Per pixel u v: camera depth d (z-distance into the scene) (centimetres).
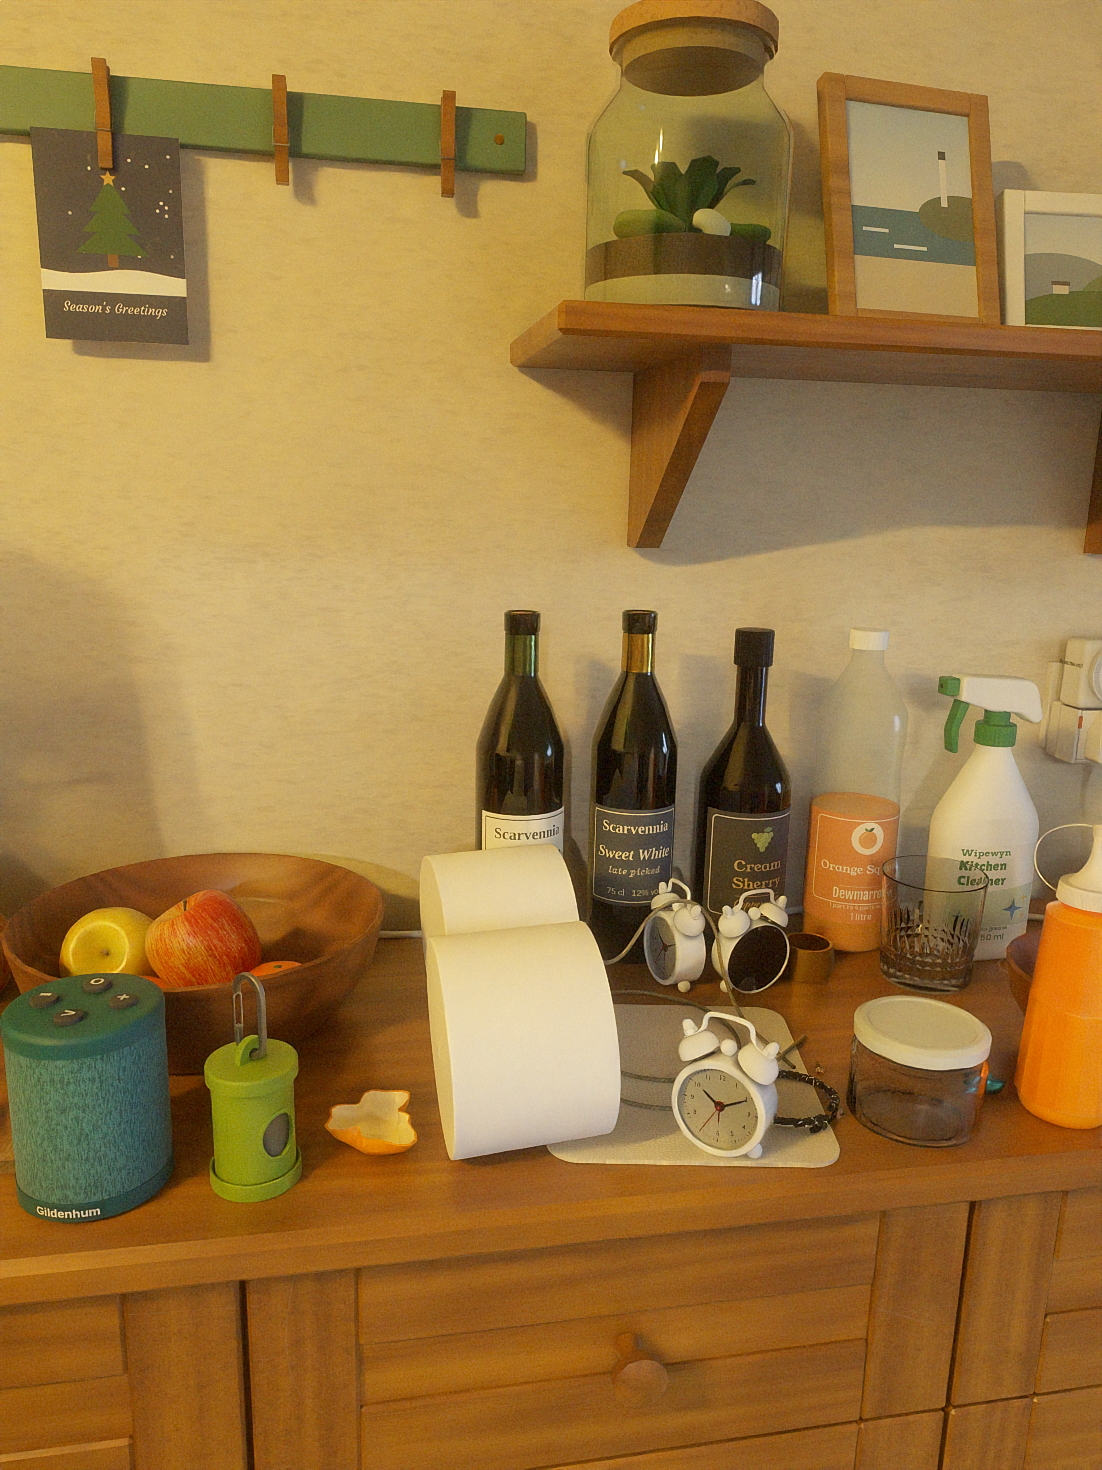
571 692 101.0
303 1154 66.9
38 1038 57.6
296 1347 63.4
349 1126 69.1
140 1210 61.5
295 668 95.8
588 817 104.1
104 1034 58.3
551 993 62.8
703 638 102.3
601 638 100.4
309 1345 63.5
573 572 98.6
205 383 89.3
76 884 87.3
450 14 86.7
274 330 89.4
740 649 92.6
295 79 85.6
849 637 105.0
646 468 92.0
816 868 98.1
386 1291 63.7
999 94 96.2
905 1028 70.6
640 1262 66.5
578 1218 62.7
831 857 96.7
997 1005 88.9
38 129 81.3
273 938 92.8
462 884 77.9
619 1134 69.2
